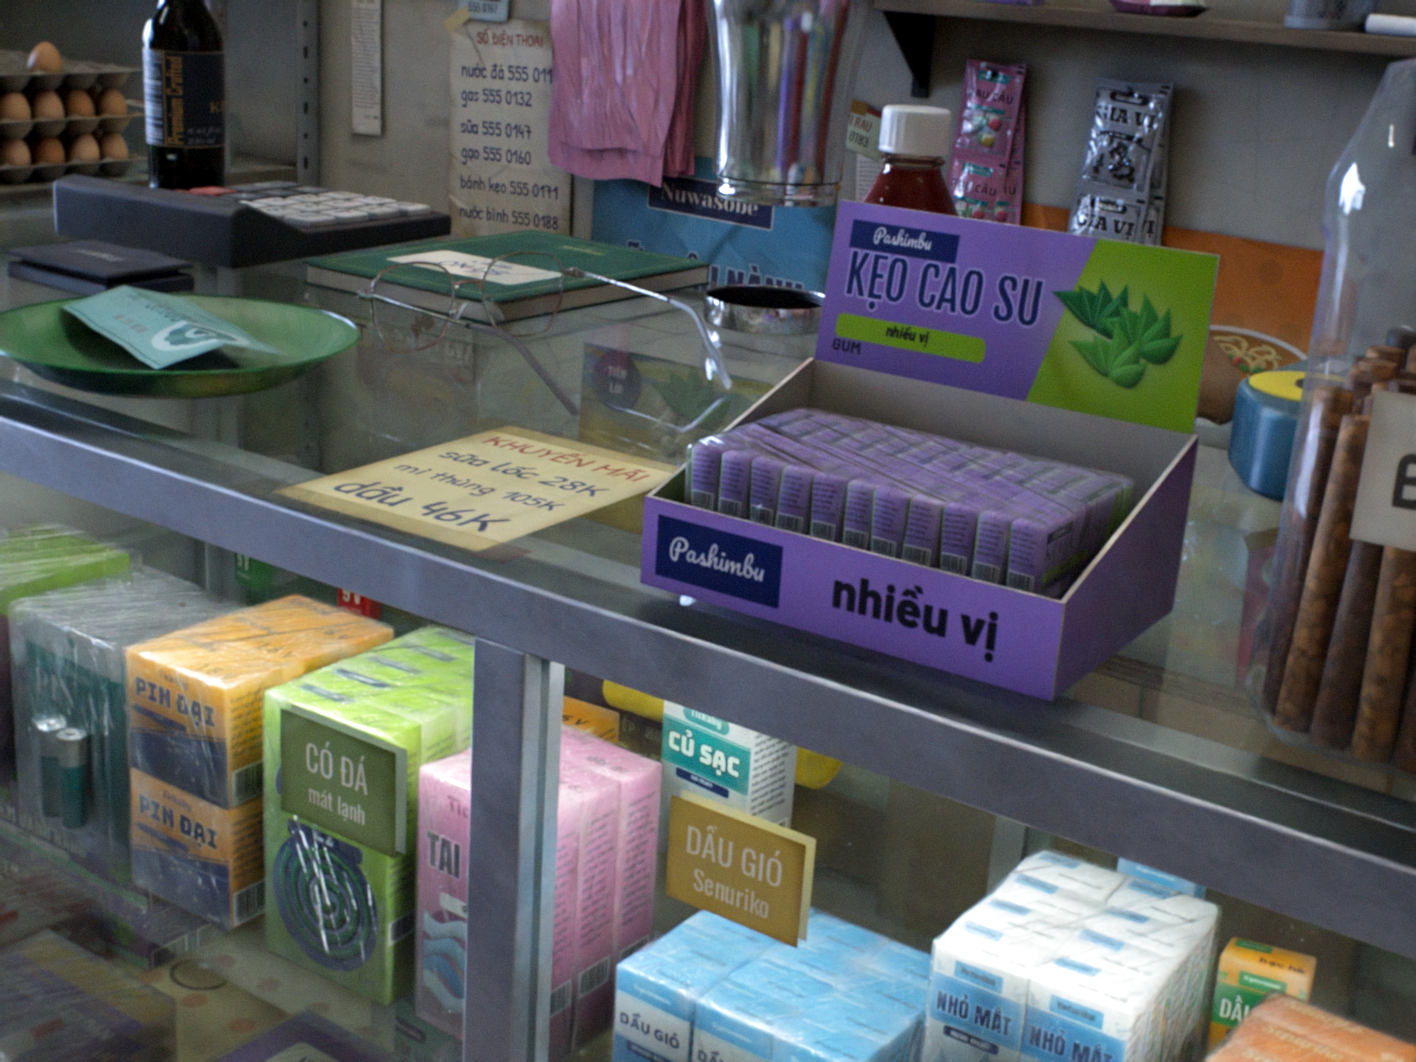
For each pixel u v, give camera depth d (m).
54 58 2.271
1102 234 1.947
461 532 0.663
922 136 0.850
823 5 0.962
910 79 2.063
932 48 2.039
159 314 0.861
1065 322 0.633
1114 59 1.922
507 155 2.422
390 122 2.534
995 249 0.644
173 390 0.803
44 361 0.792
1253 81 1.844
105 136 2.379
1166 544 0.610
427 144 2.504
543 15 2.342
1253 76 1.843
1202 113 1.881
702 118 2.236
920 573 0.564
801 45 0.969
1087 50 1.937
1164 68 1.893
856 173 2.123
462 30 2.422
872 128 2.098
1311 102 1.816
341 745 0.729
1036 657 0.548
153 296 0.907
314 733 0.737
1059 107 1.968
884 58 2.076
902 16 1.987
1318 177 1.828
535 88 2.371
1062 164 1.980
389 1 2.488
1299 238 1.851
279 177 2.570
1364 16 1.679
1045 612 0.543
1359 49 1.666
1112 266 0.622
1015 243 0.639
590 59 2.257
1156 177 1.915
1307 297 1.857
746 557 0.598
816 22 0.965
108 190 1.138
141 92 2.820
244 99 2.692
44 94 2.286
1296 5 1.713
